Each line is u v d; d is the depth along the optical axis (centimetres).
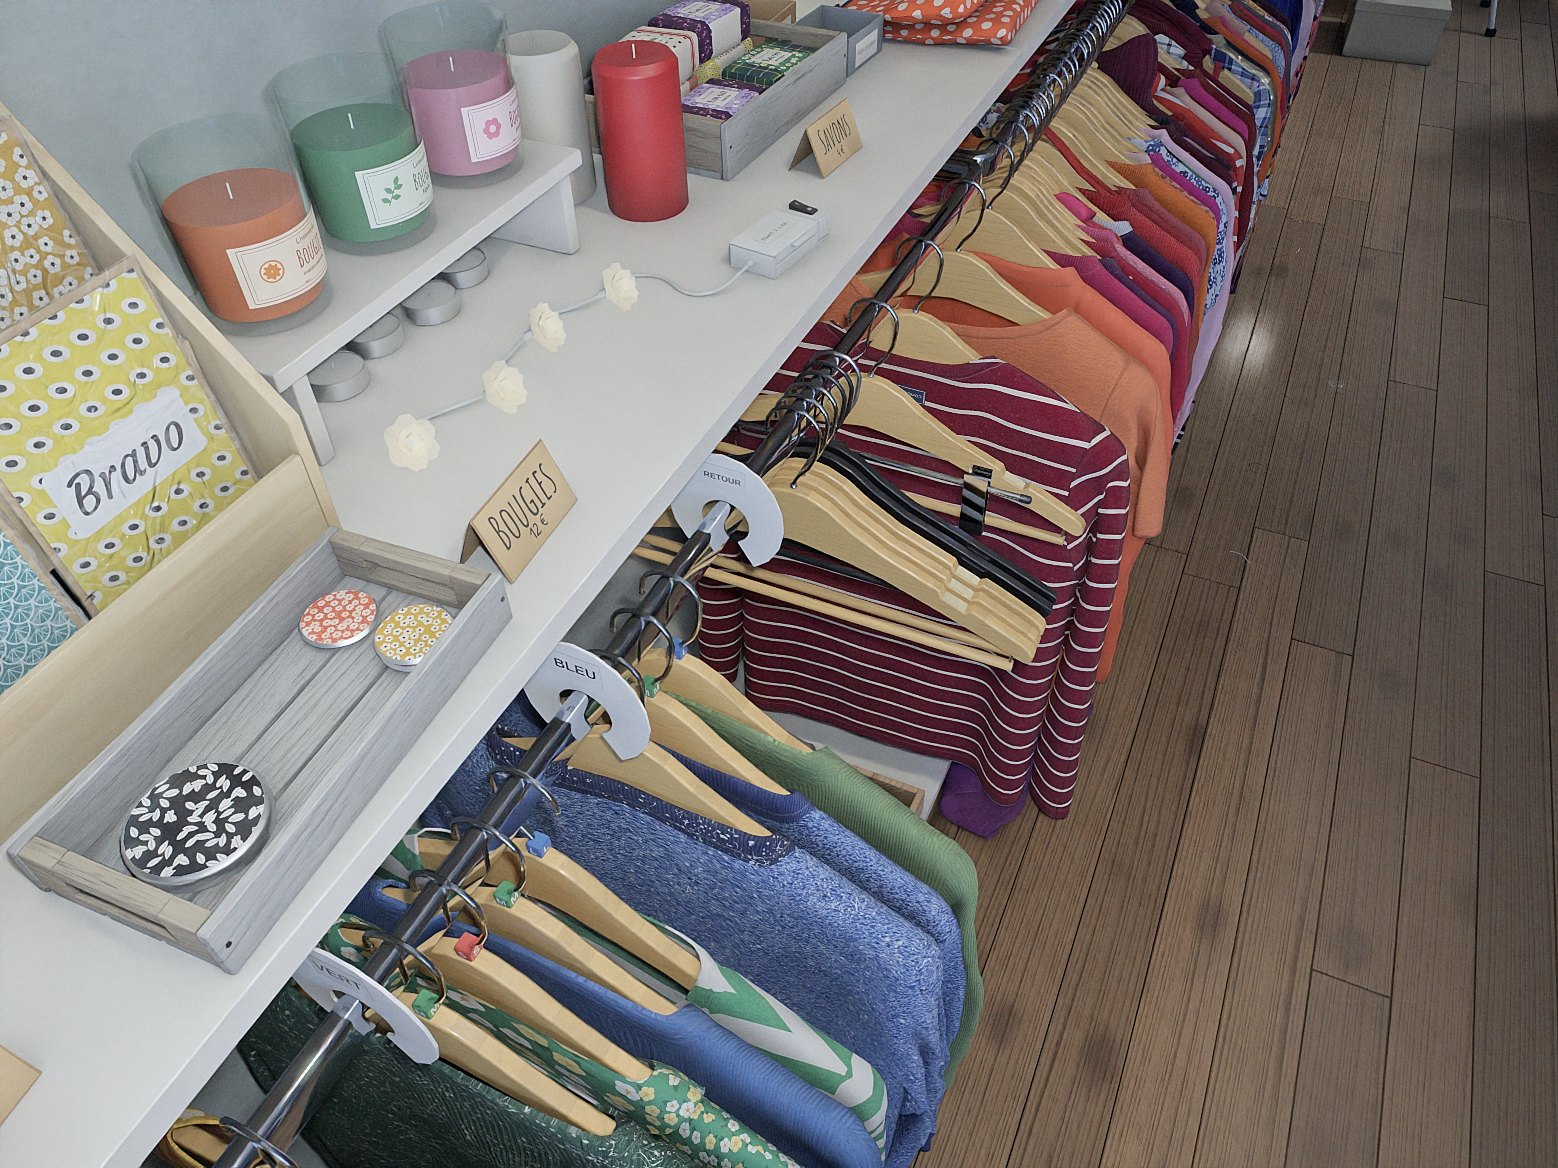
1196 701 206.6
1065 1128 153.5
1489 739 199.1
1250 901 177.5
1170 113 159.5
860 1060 70.0
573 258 80.2
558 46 79.7
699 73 96.7
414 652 51.2
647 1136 62.7
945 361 111.1
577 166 77.2
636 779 75.5
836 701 153.0
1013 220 124.7
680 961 68.0
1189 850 184.3
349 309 62.4
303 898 44.1
